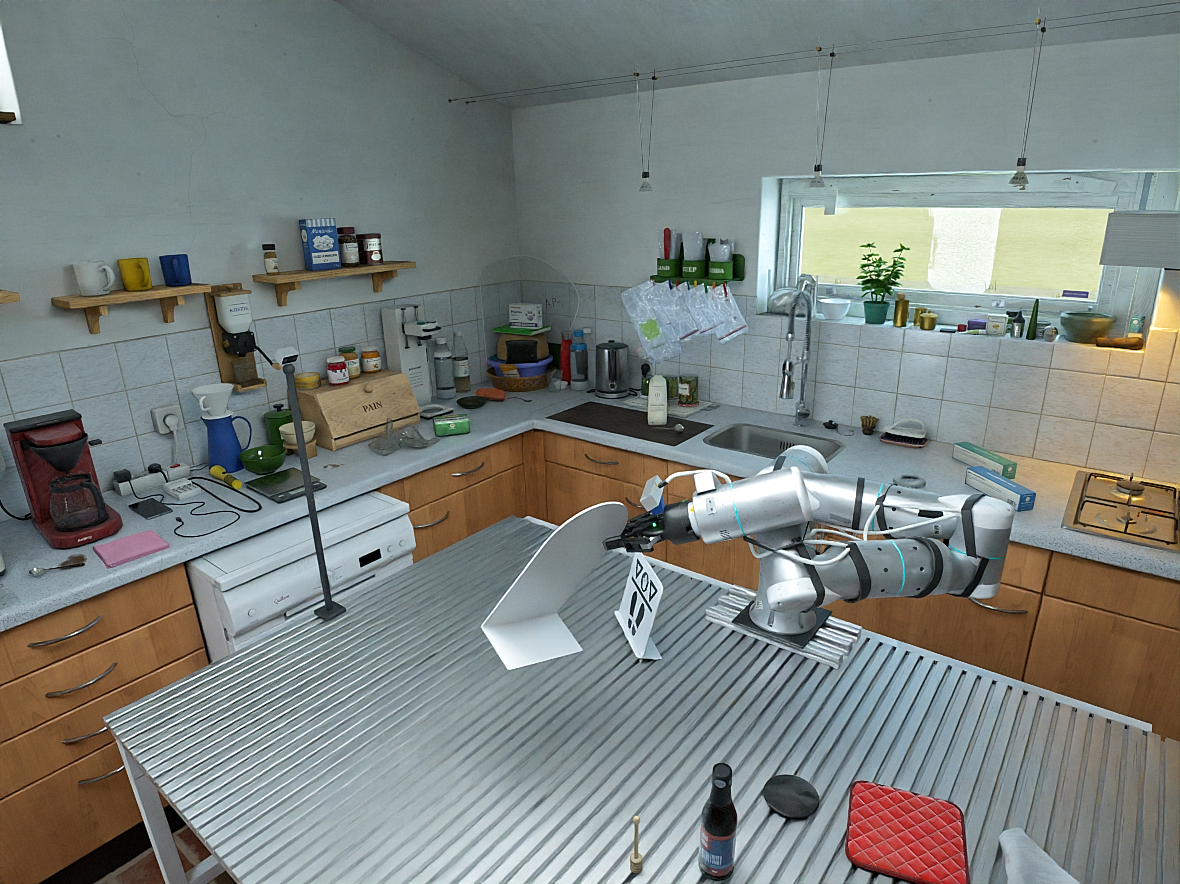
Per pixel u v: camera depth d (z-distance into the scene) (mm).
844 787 1247
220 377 2419
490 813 1213
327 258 2544
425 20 2523
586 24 2358
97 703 1746
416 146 2884
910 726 1386
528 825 1188
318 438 2556
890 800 1202
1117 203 2128
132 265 2039
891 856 1097
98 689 1743
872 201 2575
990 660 1988
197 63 2177
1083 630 1812
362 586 2119
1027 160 2083
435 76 2888
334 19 2501
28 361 1972
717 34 2271
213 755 1354
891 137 2300
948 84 2155
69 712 1699
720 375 2946
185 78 2159
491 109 3158
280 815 1213
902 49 2148
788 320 2437
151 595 1808
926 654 1608
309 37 2443
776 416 2795
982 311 2428
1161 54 1822
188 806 1234
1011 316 2303
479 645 1687
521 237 3429
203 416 2292
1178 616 1667
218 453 2307
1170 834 1118
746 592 1747
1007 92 2066
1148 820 1147
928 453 2362
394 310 2785
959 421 2407
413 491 2451
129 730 1424
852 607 2218
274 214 2473
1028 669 1928
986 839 1130
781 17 2104
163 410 2257
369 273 2826
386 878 1101
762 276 2763
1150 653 1726
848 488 1420
